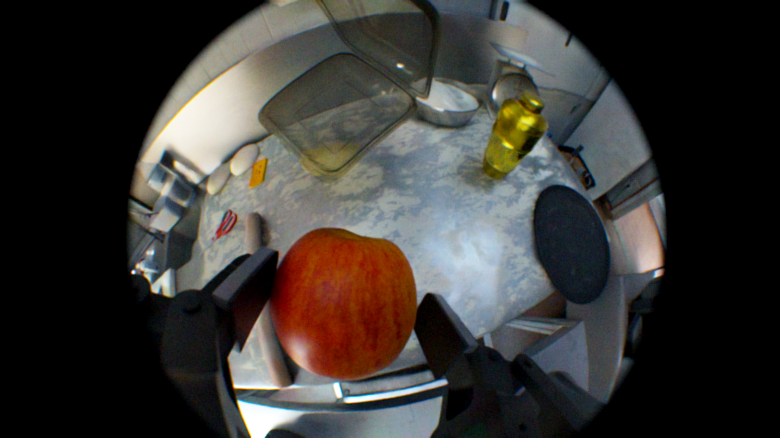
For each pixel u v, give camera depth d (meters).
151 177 0.235
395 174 0.412
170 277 0.332
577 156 0.964
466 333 0.061
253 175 0.438
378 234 0.367
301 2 0.171
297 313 0.050
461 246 0.352
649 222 1.178
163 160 0.284
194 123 0.287
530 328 0.502
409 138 0.449
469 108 0.427
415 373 1.014
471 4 0.245
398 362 0.290
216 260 0.368
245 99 0.342
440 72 0.492
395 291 0.064
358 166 0.426
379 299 0.059
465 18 0.283
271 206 0.407
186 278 0.355
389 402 0.305
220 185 0.437
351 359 0.053
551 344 0.293
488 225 0.363
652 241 1.076
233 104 0.331
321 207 0.395
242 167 0.442
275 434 0.222
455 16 0.278
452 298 0.323
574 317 0.705
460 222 0.368
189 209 0.445
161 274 0.363
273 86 0.357
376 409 0.279
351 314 0.053
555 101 0.725
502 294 0.318
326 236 0.066
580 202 0.371
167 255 0.396
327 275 0.055
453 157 0.423
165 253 0.393
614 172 0.748
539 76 0.532
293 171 0.437
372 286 0.059
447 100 0.386
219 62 0.204
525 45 0.375
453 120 0.426
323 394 0.968
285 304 0.052
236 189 0.441
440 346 0.065
